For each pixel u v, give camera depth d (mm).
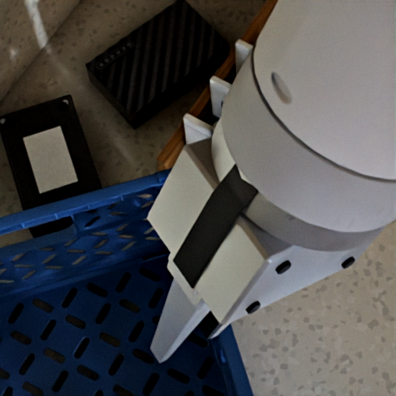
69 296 710
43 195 720
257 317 698
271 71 300
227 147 331
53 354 692
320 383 676
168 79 758
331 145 293
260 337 691
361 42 268
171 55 768
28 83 790
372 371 678
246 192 325
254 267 330
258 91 307
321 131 292
